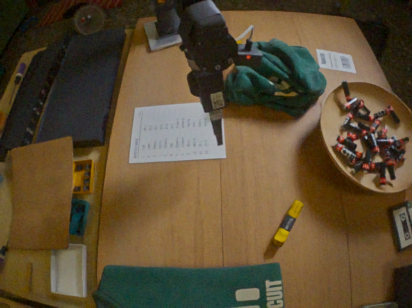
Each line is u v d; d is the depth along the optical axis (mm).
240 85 593
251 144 606
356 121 586
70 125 657
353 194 539
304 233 511
